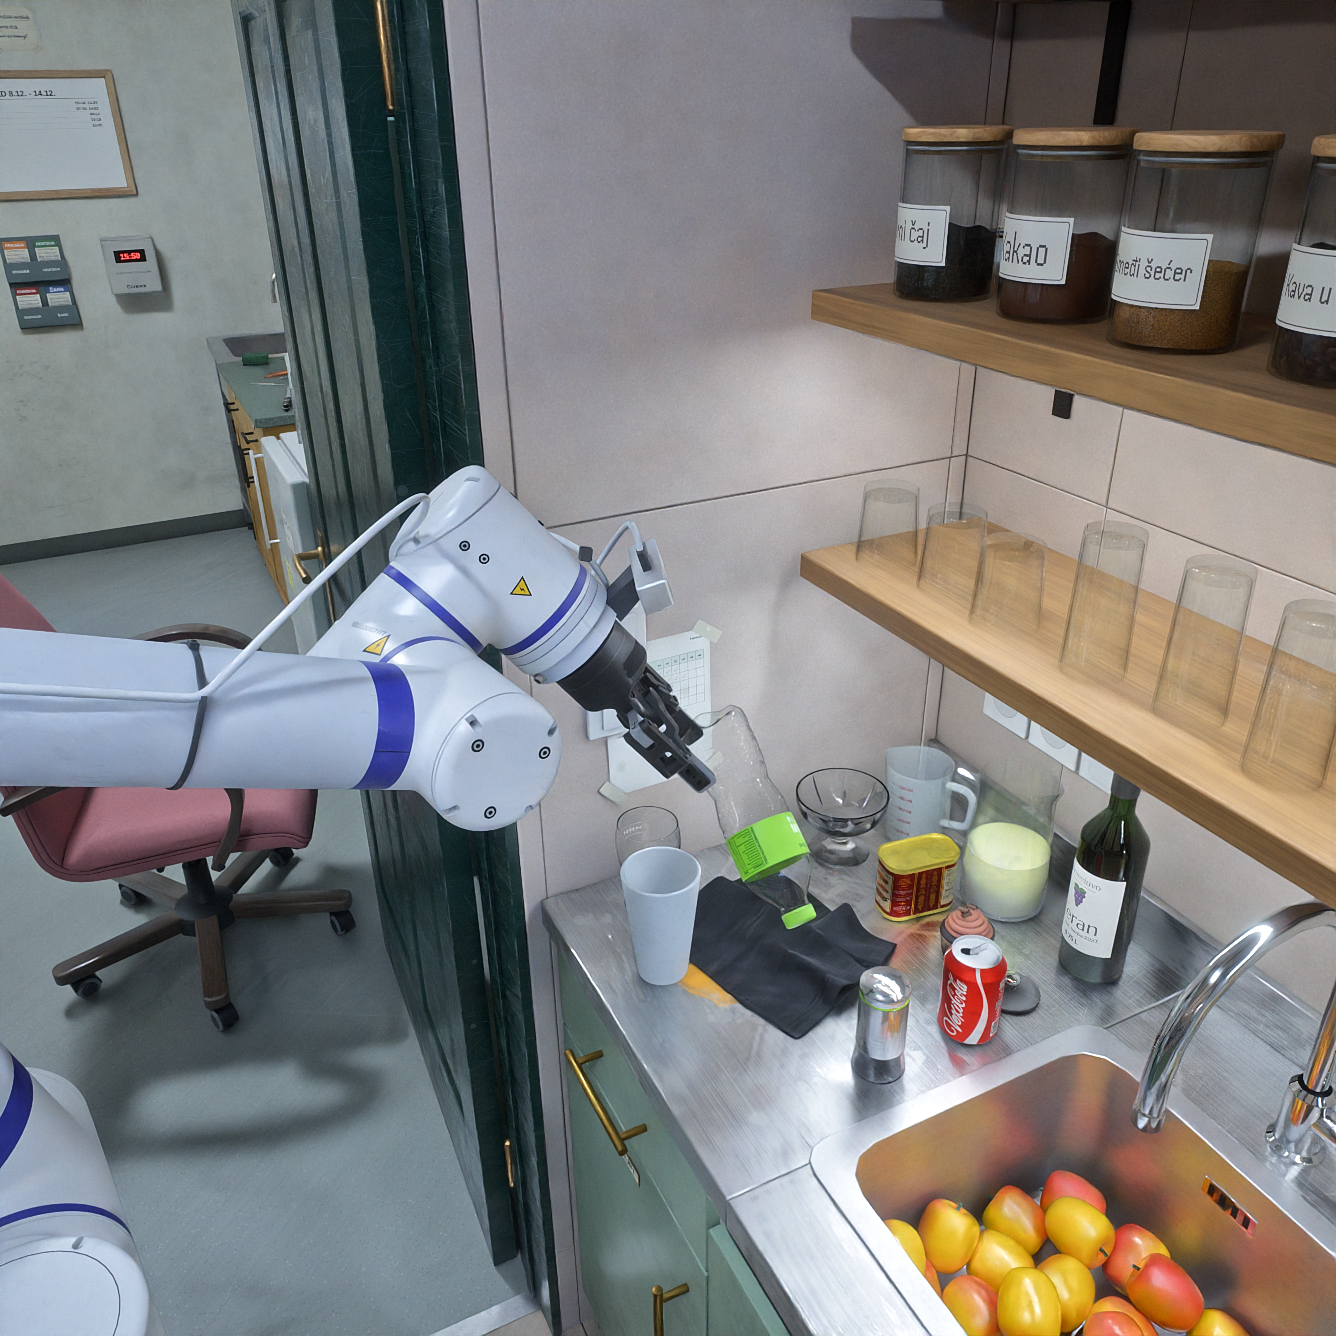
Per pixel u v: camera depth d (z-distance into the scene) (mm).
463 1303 1912
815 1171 1084
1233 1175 1084
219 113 4706
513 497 896
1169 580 1235
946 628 1178
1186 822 1286
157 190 4718
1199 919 1299
